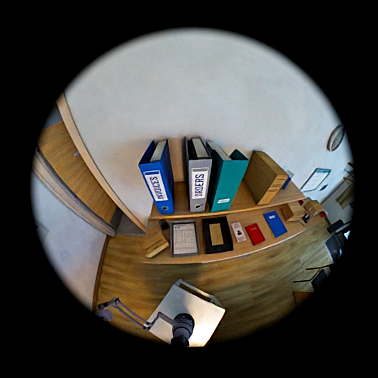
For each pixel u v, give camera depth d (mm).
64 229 698
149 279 1156
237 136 484
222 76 272
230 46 169
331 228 1246
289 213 896
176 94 324
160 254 770
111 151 467
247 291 985
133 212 947
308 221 878
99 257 1178
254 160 542
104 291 847
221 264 1355
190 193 407
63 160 683
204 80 287
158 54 189
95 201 1264
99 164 509
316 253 1090
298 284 819
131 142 455
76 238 853
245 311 757
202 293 961
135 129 411
